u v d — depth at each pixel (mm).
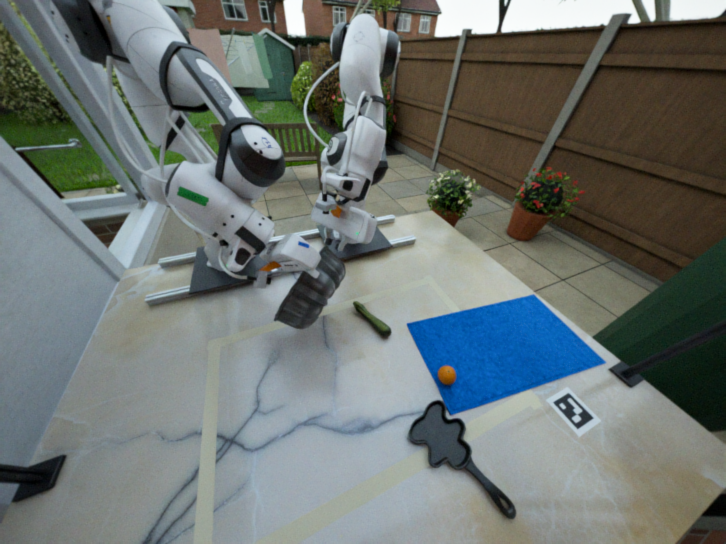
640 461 529
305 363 678
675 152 1782
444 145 3942
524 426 575
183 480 486
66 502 458
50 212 783
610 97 2025
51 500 459
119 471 494
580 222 2457
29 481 462
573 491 489
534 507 470
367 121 507
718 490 495
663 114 1789
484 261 1045
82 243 877
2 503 504
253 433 550
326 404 600
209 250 857
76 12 394
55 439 531
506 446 544
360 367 674
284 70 9600
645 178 1958
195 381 633
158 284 891
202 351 697
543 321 805
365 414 585
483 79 3029
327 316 803
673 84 1713
